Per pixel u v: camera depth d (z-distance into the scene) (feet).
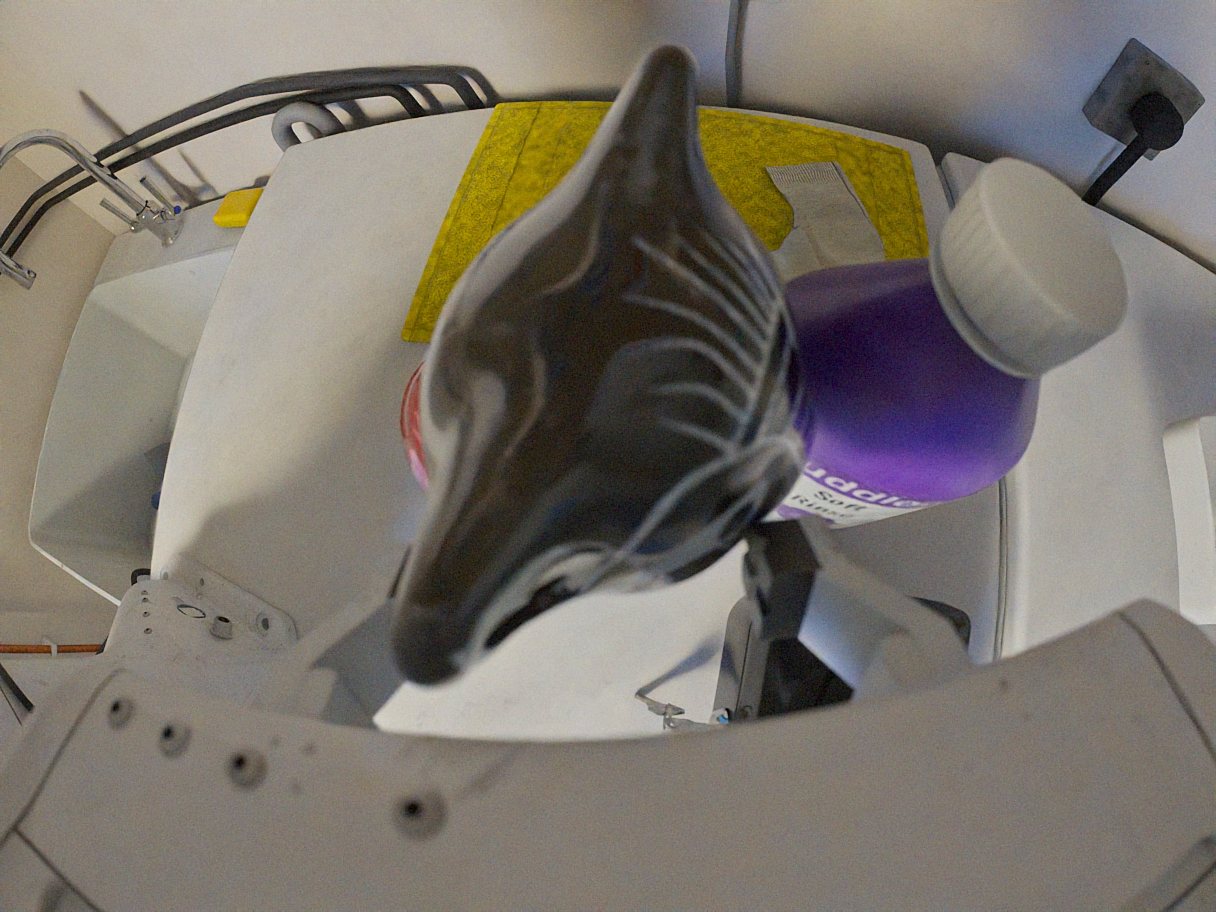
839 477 0.455
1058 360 0.220
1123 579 0.790
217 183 1.799
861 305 0.343
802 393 0.272
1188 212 0.974
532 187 1.154
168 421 2.657
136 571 1.010
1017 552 0.875
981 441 0.341
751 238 0.265
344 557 0.976
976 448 0.348
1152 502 0.821
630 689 0.872
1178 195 0.941
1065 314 0.185
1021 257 0.194
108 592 1.365
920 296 0.299
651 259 0.234
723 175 1.120
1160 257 0.994
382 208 1.207
